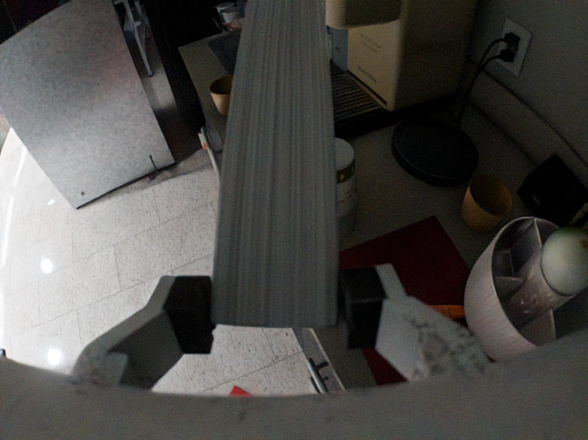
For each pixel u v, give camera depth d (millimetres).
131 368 59
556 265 252
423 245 479
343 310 90
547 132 495
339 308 96
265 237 95
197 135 2077
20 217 1829
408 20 441
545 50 419
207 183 1822
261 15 126
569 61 376
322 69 115
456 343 57
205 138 837
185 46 957
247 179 101
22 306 1423
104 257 1588
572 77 387
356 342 82
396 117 625
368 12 407
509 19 460
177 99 1790
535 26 410
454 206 517
